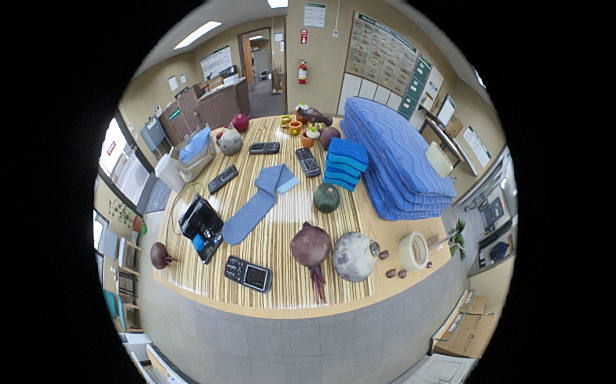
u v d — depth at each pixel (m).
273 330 0.733
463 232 1.182
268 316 0.219
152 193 1.145
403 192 0.220
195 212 0.234
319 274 0.217
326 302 0.226
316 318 0.792
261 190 0.333
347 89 1.416
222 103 1.286
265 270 0.244
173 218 0.283
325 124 0.483
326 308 0.233
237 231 0.283
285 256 0.272
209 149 0.336
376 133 0.264
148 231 0.860
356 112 0.329
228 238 0.267
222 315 0.722
